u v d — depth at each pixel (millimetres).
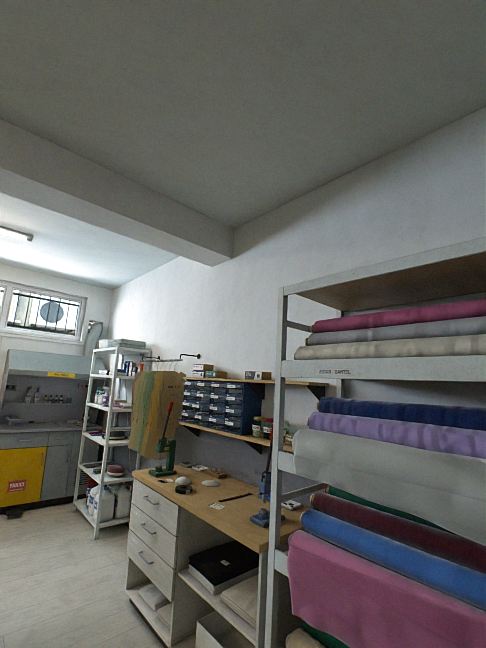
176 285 3359
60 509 3530
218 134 1696
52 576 2331
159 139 1753
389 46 1196
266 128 1638
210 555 1770
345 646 1065
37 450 3527
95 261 3695
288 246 2222
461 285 1243
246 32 1180
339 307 1690
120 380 4003
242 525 1476
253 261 2479
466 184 1433
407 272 1143
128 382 3873
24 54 1296
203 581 1623
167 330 3343
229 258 2684
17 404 3795
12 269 4013
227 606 1478
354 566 1036
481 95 1367
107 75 1382
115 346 3417
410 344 1020
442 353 941
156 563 1853
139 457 3296
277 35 1185
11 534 2895
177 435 2873
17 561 2482
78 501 3500
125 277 4232
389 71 1295
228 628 1785
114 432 3322
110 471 3197
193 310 3021
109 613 1999
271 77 1357
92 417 4314
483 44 1159
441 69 1269
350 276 1191
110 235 2992
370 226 1769
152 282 3829
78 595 2146
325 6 1079
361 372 1095
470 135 1451
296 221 2204
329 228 1981
